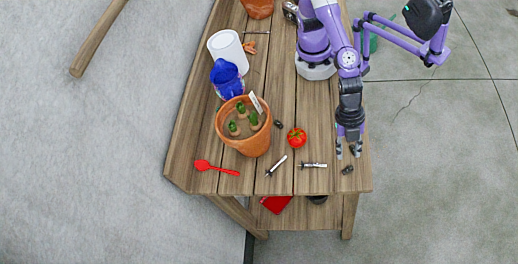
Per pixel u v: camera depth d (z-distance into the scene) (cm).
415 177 156.3
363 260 139.2
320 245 148.9
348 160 80.7
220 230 113.6
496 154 148.2
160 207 74.4
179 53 89.3
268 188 81.4
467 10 221.1
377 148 171.5
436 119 172.1
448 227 135.7
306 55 91.2
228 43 95.5
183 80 91.9
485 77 179.3
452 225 135.6
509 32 197.3
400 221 145.4
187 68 94.7
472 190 142.1
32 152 35.8
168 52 82.6
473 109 168.8
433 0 44.1
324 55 90.5
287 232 156.6
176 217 82.0
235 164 87.6
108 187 55.1
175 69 86.8
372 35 199.0
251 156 86.3
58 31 40.9
